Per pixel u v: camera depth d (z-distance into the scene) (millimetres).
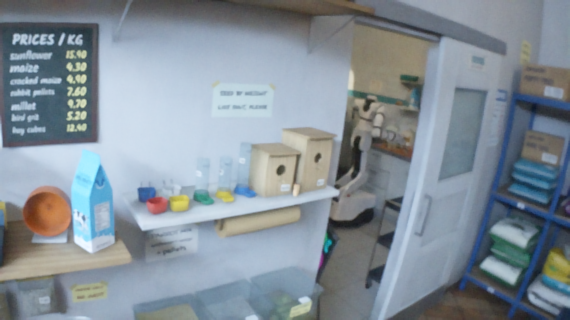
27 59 963
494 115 2314
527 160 2304
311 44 1369
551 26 2466
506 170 2738
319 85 1442
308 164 1244
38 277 1097
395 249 2214
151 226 1001
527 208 2227
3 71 943
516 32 2261
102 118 1111
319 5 1061
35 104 1004
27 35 946
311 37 1361
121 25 989
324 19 1373
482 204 2614
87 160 925
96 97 1077
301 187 1256
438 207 2116
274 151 1188
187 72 1190
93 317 1273
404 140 3936
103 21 1037
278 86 1356
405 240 2031
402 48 4358
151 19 1095
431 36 1716
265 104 1349
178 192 1160
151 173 1227
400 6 1470
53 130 1044
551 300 2000
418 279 2273
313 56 1393
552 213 2034
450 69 1791
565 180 2458
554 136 2184
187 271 1397
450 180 2090
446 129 1909
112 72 1088
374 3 1394
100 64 1067
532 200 2247
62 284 1189
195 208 1109
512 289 2389
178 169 1266
